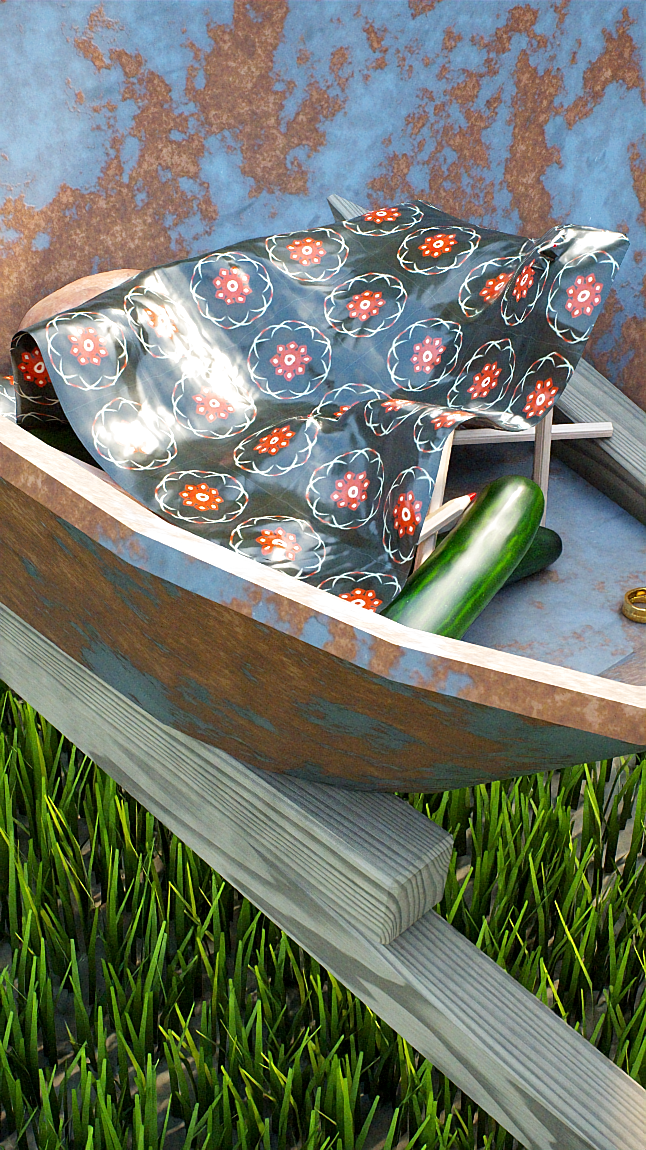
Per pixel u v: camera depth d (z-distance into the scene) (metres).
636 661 0.989
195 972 1.266
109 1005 1.251
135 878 1.304
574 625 1.023
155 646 0.790
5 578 0.918
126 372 1.035
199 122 1.293
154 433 1.031
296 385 1.072
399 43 1.273
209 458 1.027
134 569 0.712
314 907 0.905
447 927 0.900
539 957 1.289
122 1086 1.181
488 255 1.085
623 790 1.391
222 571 0.603
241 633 0.698
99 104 1.258
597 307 0.957
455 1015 0.869
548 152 1.196
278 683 0.731
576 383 1.153
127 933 1.229
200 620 0.713
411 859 0.861
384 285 1.096
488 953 1.253
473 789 1.451
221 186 1.302
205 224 1.301
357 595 0.947
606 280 0.957
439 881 0.886
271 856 0.907
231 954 1.319
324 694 0.710
